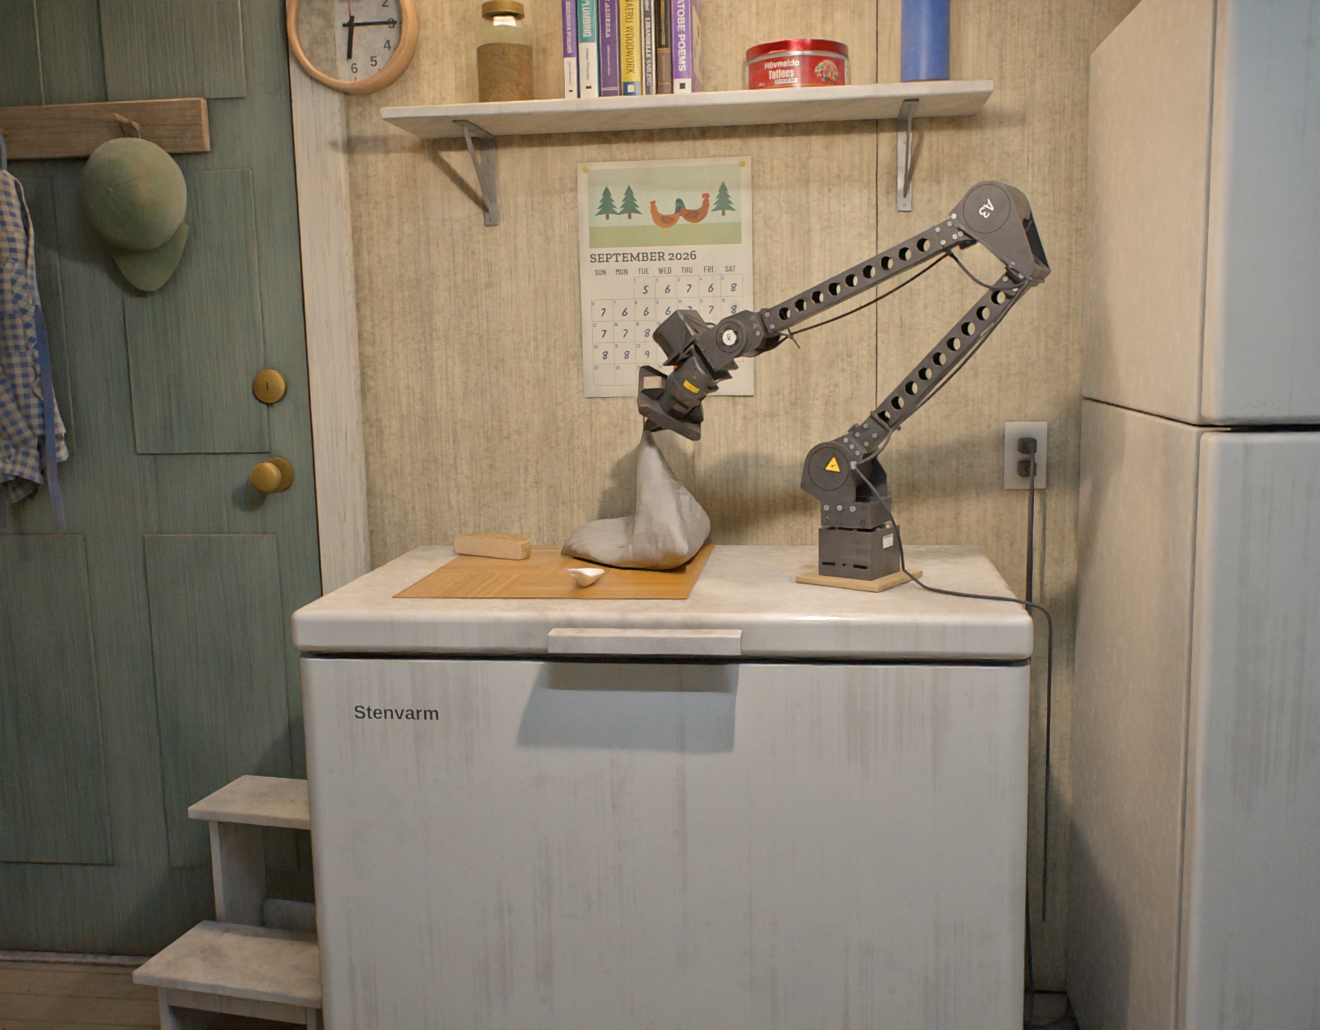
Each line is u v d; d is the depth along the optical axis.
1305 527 1.338
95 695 2.352
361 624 1.596
